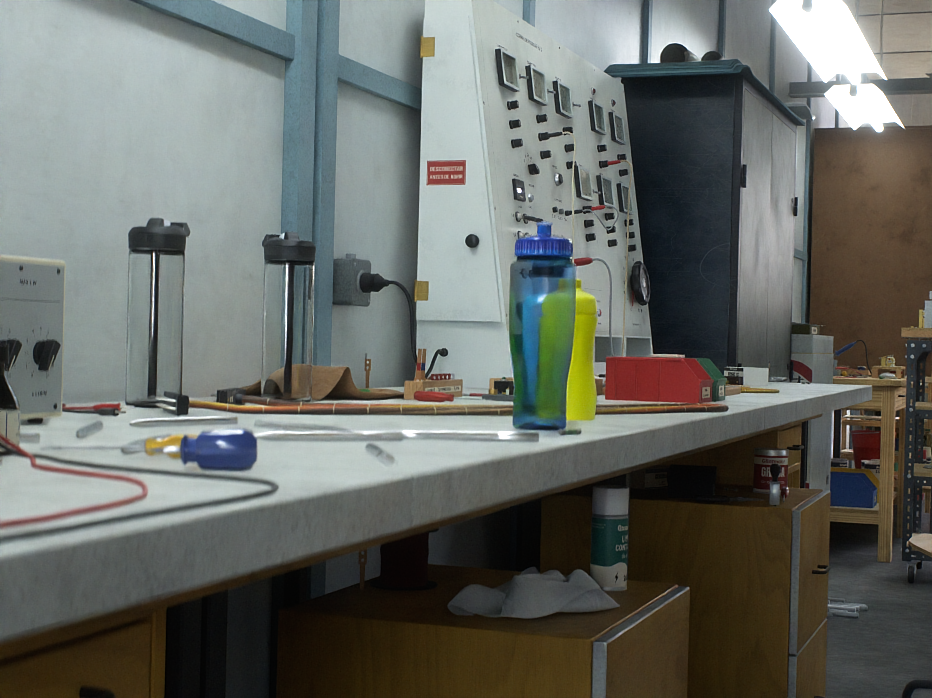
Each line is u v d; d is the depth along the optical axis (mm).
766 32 7136
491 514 3708
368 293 2897
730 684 3423
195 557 831
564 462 1474
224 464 1110
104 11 2137
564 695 1884
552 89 3571
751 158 4640
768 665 3393
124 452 1220
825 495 3761
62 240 2060
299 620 2014
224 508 872
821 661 3770
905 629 5481
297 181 2635
